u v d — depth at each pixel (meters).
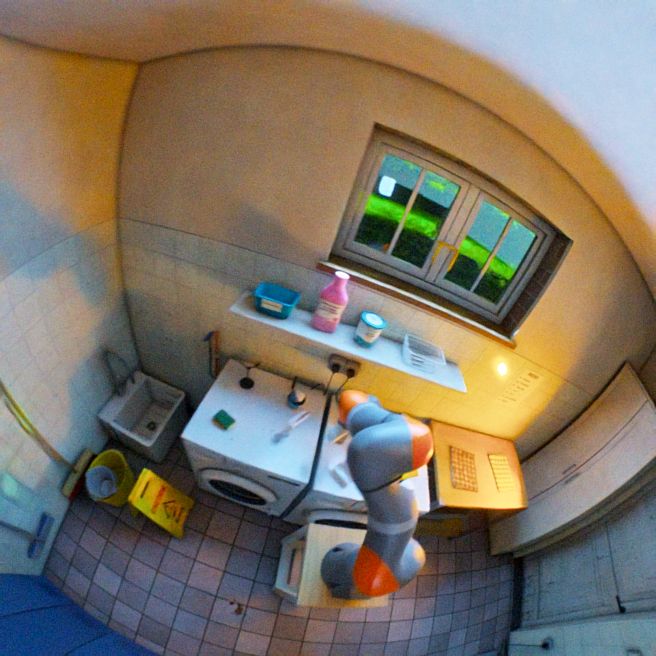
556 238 0.826
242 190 0.898
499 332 1.080
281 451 1.077
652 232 0.251
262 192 0.894
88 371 1.160
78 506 0.975
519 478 1.234
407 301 1.031
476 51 0.230
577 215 0.632
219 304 1.256
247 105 0.681
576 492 0.957
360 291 1.081
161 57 0.476
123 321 1.404
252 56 0.536
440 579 1.286
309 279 1.091
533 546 1.271
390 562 0.485
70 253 0.801
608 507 0.714
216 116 0.712
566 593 0.564
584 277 0.770
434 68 0.424
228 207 0.949
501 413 1.371
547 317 0.945
